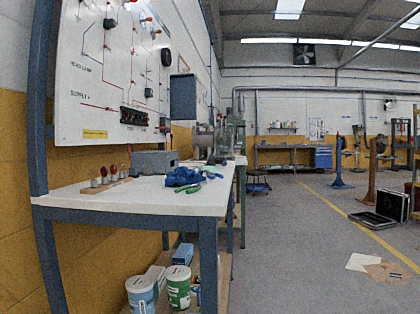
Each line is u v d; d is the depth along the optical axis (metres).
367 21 6.177
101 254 1.012
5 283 0.502
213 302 0.545
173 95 1.746
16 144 0.586
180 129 2.576
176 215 0.548
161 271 1.260
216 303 0.545
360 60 7.406
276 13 6.084
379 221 2.670
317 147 7.654
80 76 0.696
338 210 3.378
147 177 0.959
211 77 5.496
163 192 0.672
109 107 0.888
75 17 0.640
